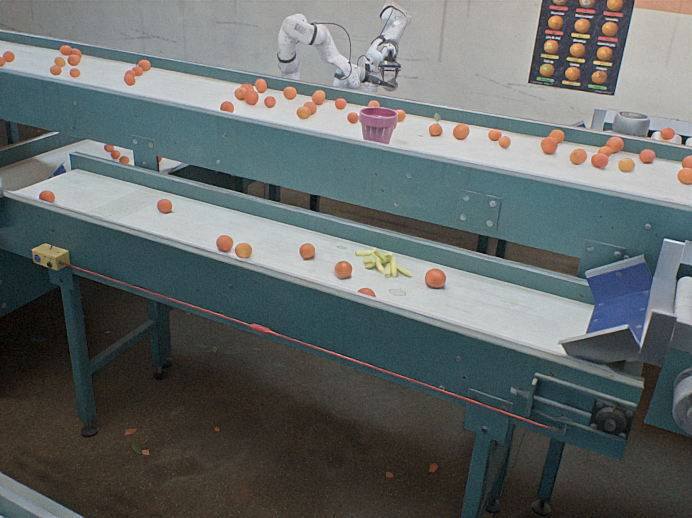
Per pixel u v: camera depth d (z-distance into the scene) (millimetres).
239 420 2956
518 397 1809
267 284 2064
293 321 2072
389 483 2676
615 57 4096
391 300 2063
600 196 2034
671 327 1576
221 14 5225
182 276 2217
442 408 3097
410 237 2336
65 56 3571
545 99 4375
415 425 2984
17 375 3157
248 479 2658
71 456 2720
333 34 4868
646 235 2016
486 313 2025
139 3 5532
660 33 3944
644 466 2832
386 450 2837
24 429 2842
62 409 2966
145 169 2791
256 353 3400
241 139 2553
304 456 2783
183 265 2196
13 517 1313
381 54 3657
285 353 3411
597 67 4162
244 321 2167
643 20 3959
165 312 3147
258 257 2272
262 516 2502
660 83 4042
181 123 2654
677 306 1819
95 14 5780
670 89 4030
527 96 4418
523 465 2804
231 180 4107
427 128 2737
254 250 2317
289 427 2931
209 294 2192
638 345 1656
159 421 2927
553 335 1938
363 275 2196
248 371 3266
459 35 4470
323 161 2425
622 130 2679
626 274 2008
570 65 4227
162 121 2693
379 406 3084
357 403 3095
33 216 2443
